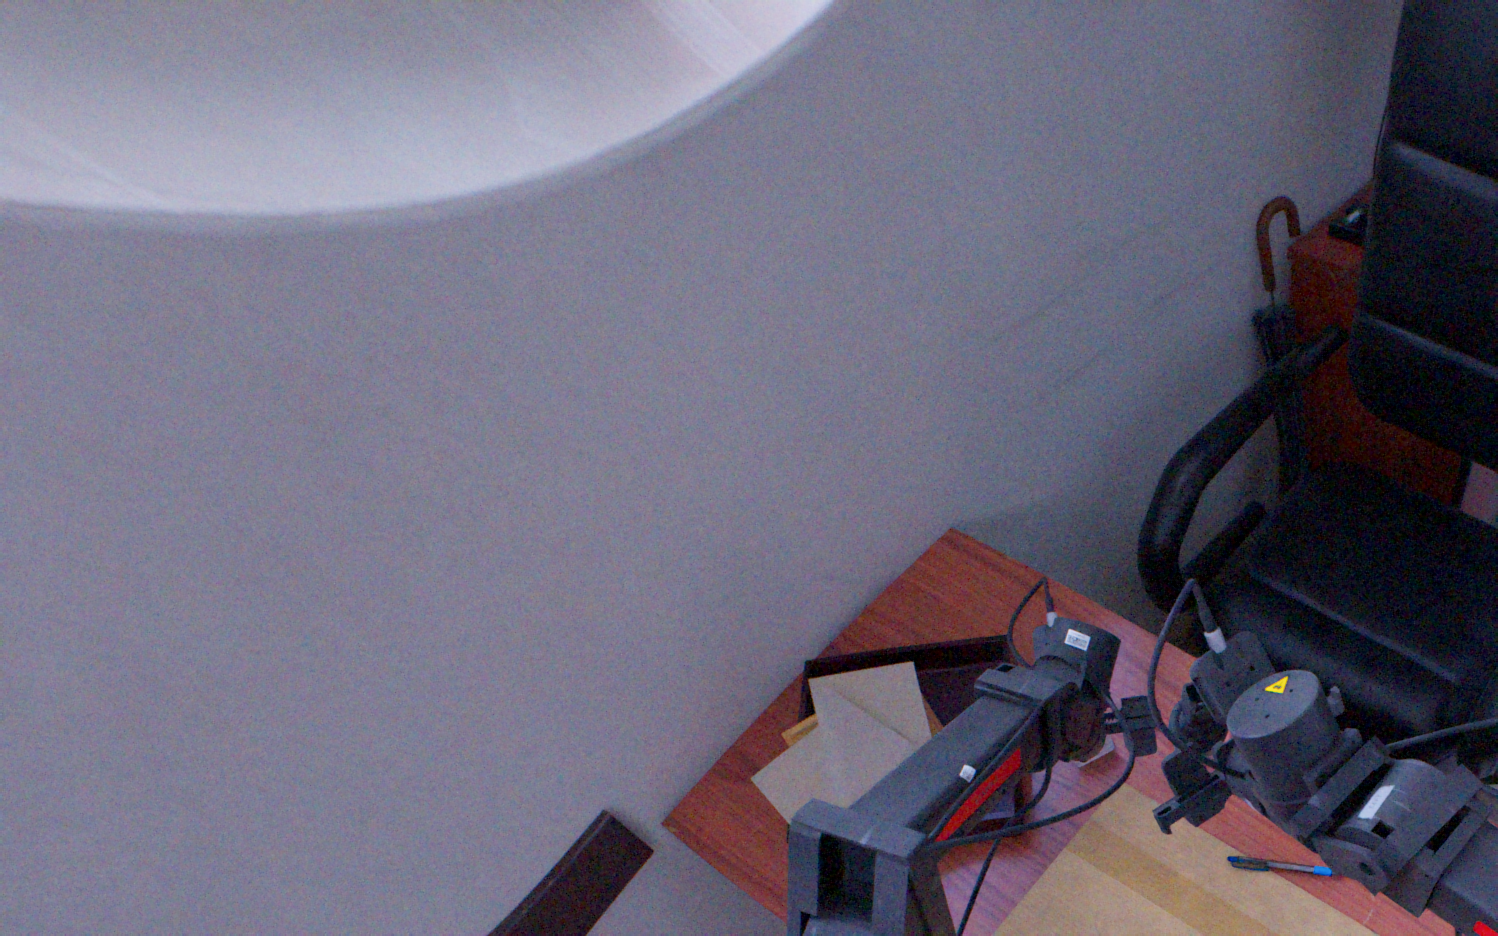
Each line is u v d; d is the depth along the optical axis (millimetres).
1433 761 1394
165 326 629
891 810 556
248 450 651
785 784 900
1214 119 1164
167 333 630
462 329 675
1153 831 1007
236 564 665
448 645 732
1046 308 1106
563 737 848
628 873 1003
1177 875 986
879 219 845
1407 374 1328
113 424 633
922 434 1064
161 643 669
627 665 874
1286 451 1768
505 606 745
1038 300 1085
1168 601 1433
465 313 674
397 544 691
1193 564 1497
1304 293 1535
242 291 635
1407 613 1387
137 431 636
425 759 761
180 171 635
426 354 669
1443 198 1085
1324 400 1733
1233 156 1229
